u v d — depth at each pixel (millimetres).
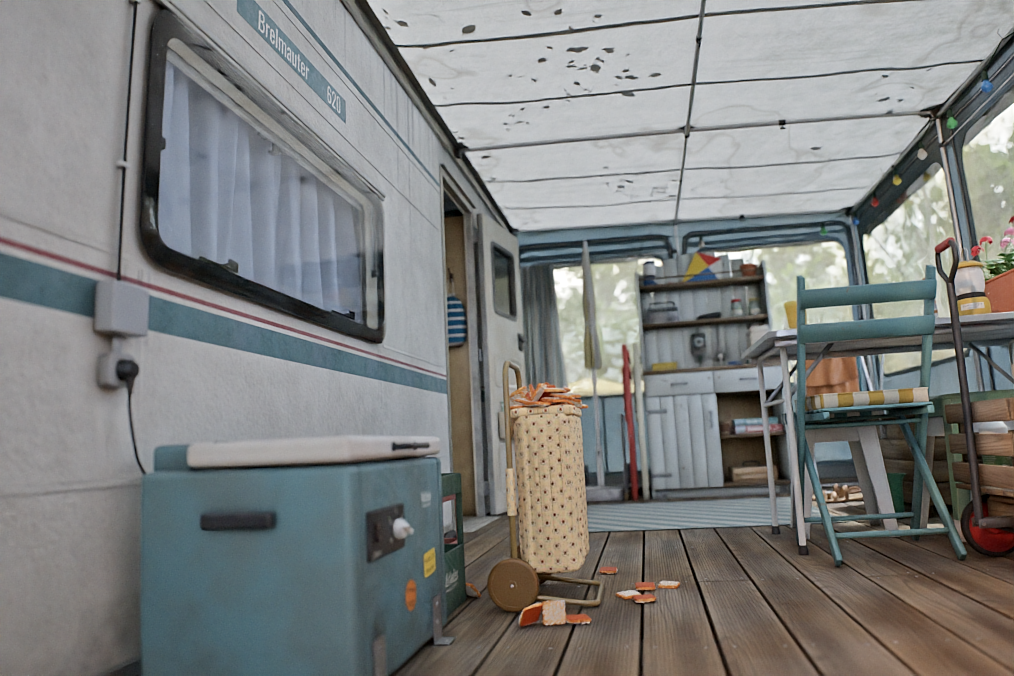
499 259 4847
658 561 2192
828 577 1791
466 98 3152
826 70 2852
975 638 1191
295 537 1071
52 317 1072
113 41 1245
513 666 1231
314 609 1049
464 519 3763
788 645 1247
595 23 2544
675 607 1588
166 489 1127
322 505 1069
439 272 3322
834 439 2472
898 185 3908
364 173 2459
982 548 1866
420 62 2841
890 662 1112
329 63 2216
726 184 4198
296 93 1976
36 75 1065
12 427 982
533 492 1692
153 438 1285
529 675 1177
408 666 1256
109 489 1163
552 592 1831
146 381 1279
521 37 2627
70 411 1094
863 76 2910
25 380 1012
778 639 1289
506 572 1643
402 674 1211
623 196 4405
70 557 1065
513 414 1745
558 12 2478
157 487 1131
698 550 2353
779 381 4264
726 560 2135
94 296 1164
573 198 4461
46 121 1082
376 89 2643
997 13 2429
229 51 1592
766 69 2857
